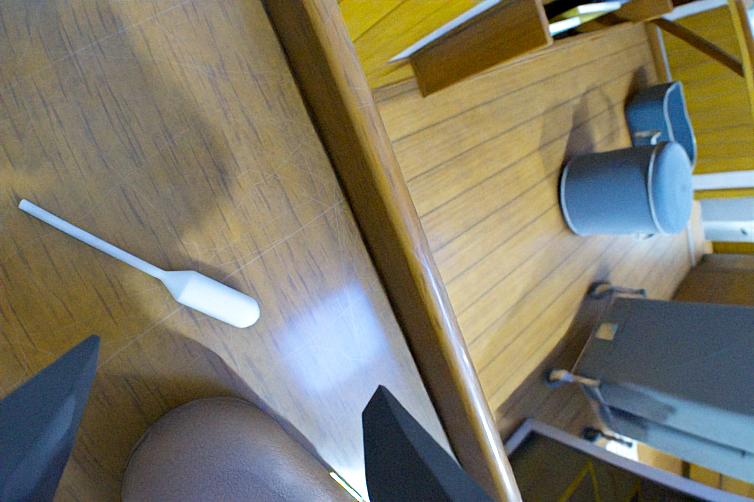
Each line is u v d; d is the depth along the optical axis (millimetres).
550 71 1518
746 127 1883
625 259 1911
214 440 122
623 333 1467
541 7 505
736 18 732
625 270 1916
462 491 68
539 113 1481
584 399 1747
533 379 1517
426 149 1180
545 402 1571
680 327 1332
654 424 1403
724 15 1707
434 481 69
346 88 149
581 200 1469
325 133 173
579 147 1643
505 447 1402
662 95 1727
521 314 1458
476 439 201
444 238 1233
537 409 1542
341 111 156
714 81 1908
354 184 174
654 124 1780
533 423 1451
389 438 82
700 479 2521
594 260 1738
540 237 1505
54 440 50
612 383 1362
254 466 127
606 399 1450
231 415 131
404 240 167
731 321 1221
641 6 831
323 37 144
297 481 137
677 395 1171
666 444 1385
